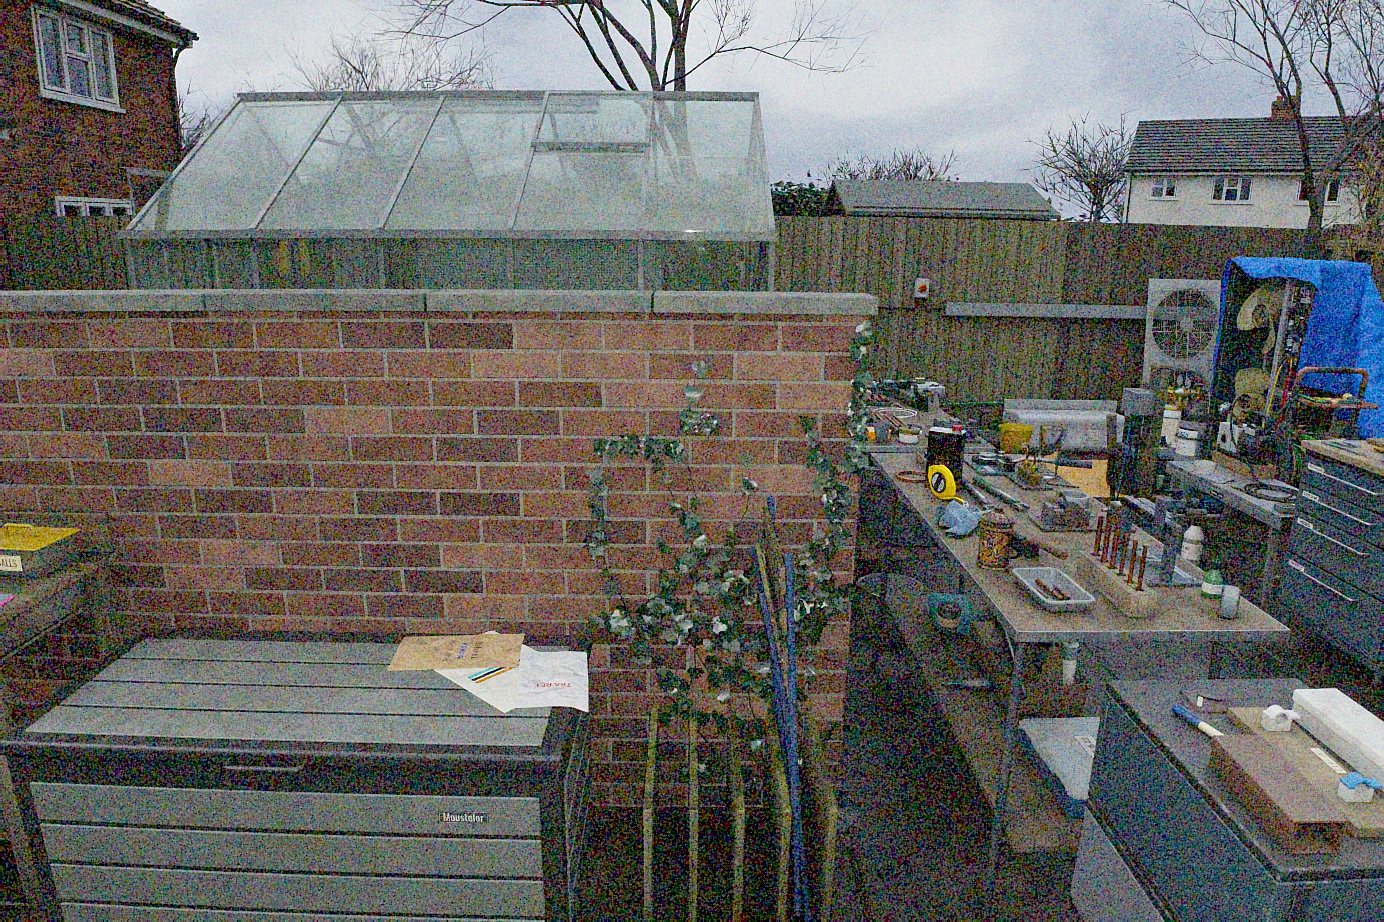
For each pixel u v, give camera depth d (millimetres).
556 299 2130
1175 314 6948
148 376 2206
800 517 2303
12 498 2287
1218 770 1353
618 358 2194
